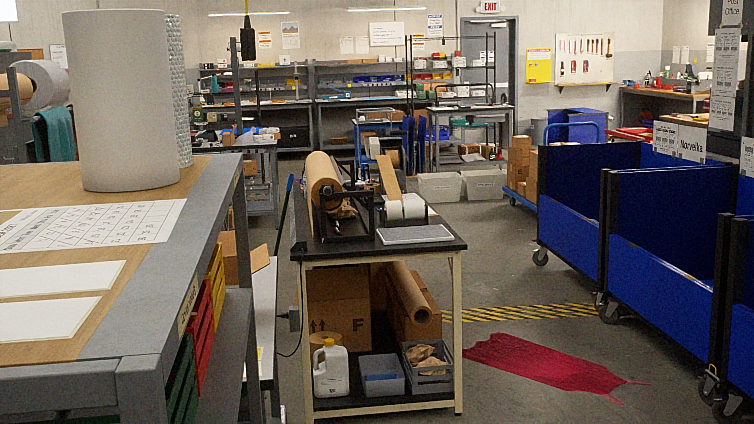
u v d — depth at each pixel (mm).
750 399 3202
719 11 4801
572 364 4057
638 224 4521
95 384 556
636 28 12705
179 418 1000
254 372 1807
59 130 3352
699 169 4489
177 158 1350
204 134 7734
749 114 4622
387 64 12358
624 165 5774
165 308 685
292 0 11969
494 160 9856
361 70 12330
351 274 3952
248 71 12127
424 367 3522
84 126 1259
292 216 3884
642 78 12906
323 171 3587
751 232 3217
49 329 639
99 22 1207
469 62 12661
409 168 9802
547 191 5748
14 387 550
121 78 1232
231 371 1302
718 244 3331
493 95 10083
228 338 1452
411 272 4563
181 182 1348
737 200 4528
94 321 658
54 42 11697
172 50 1458
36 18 11592
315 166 3802
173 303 698
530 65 12589
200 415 1148
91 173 1274
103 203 1183
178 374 1015
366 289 3984
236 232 1728
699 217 4557
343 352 3527
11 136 8343
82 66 1231
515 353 4219
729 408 3349
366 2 12106
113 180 1264
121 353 585
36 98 3795
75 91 1256
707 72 10582
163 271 801
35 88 3978
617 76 12848
